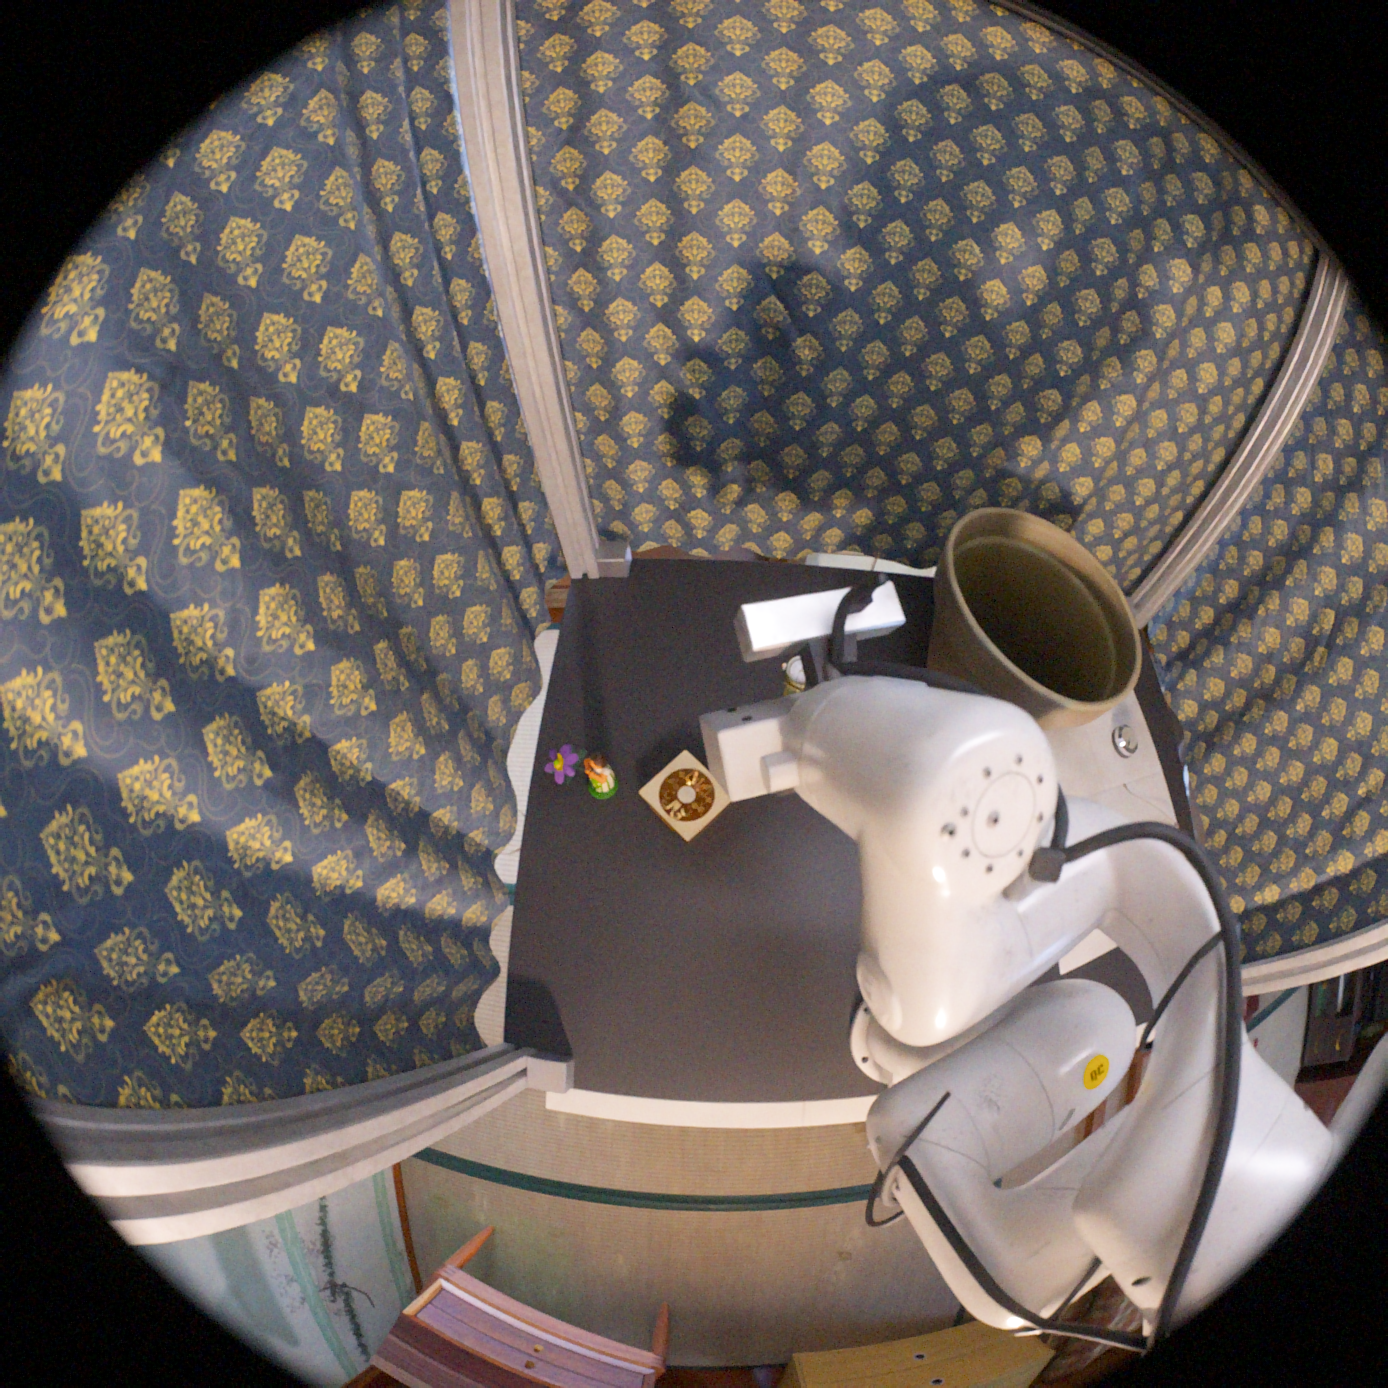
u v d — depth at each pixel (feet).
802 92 0.554
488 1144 3.228
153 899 0.351
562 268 1.175
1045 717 1.334
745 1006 1.541
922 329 1.296
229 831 0.547
